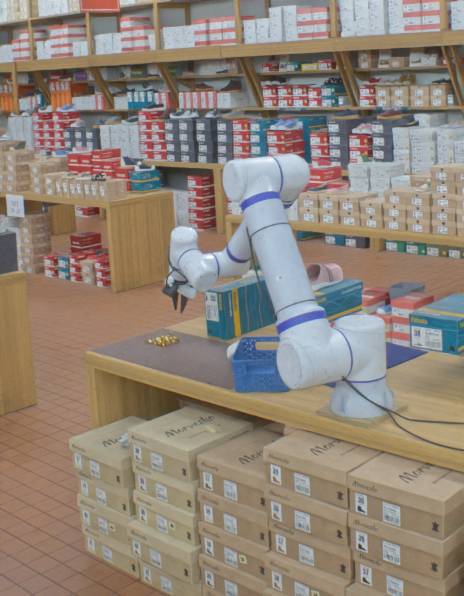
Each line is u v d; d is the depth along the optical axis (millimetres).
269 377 3165
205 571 3148
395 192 6147
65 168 9323
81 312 7563
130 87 12879
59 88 13453
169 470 3223
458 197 5708
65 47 12929
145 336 3923
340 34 9957
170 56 11368
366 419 2838
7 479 4397
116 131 12053
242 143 10498
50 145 13073
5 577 3478
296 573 2817
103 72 12873
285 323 2825
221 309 3821
